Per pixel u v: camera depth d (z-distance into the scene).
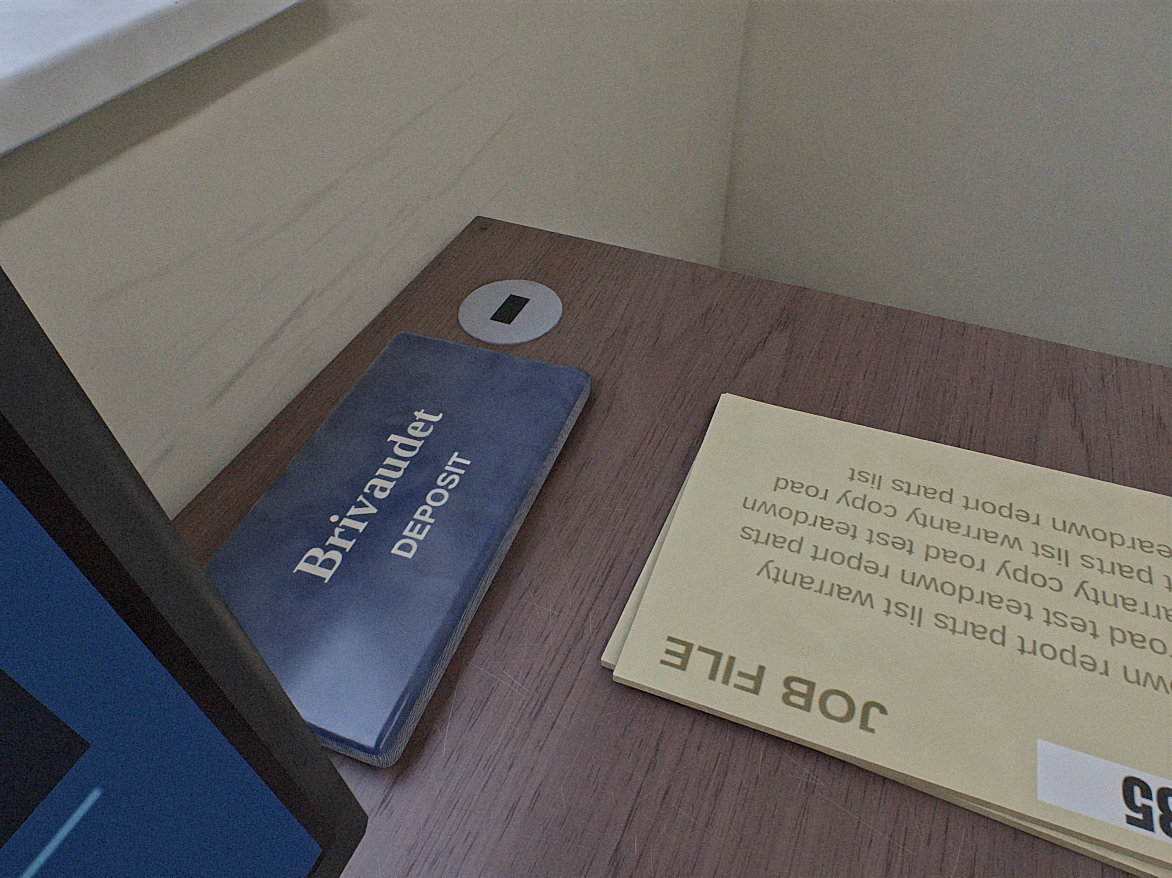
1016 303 1.461
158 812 0.141
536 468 0.439
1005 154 1.297
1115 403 0.489
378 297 0.586
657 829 0.326
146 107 0.374
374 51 0.508
